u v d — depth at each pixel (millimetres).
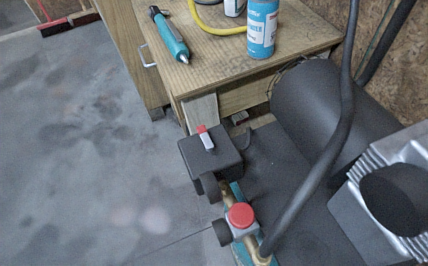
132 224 1215
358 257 392
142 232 1188
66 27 2260
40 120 1681
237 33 657
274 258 437
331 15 647
